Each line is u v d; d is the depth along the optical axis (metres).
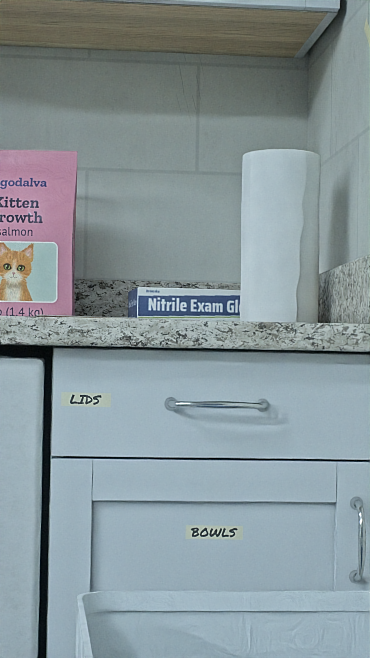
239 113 2.471
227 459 1.875
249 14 2.196
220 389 1.842
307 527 1.856
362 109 2.051
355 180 2.087
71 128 2.437
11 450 1.796
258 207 2.068
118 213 2.440
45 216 2.248
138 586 1.828
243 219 2.101
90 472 1.819
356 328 1.830
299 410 1.852
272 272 2.053
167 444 1.831
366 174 2.016
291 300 2.049
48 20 2.254
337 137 2.224
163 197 2.450
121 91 2.449
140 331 1.798
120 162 2.444
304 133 2.483
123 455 1.824
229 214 2.462
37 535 1.799
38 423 1.803
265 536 1.849
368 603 1.463
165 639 1.438
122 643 1.433
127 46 2.418
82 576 1.812
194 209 2.456
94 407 1.822
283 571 1.850
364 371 1.864
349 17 2.154
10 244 2.244
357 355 1.864
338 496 1.854
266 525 1.850
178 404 1.807
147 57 2.457
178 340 1.803
